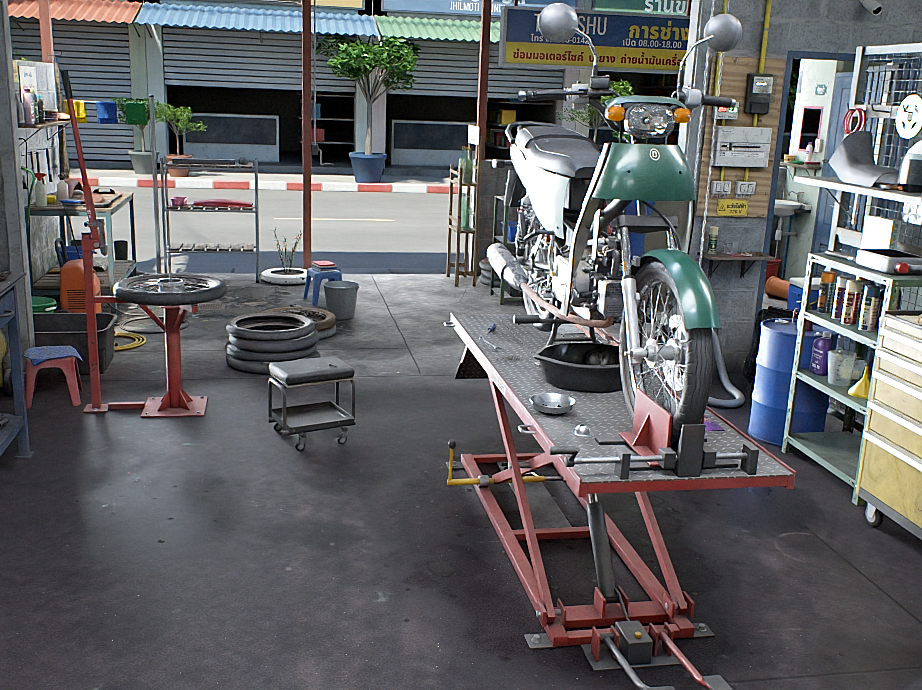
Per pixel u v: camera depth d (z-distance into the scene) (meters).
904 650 3.128
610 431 2.931
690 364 2.509
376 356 6.302
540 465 3.437
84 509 3.906
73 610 3.166
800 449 4.701
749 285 6.104
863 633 3.218
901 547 3.860
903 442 3.756
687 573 3.575
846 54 5.820
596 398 3.246
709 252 5.898
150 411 5.064
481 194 8.987
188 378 5.678
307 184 8.685
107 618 3.127
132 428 4.830
